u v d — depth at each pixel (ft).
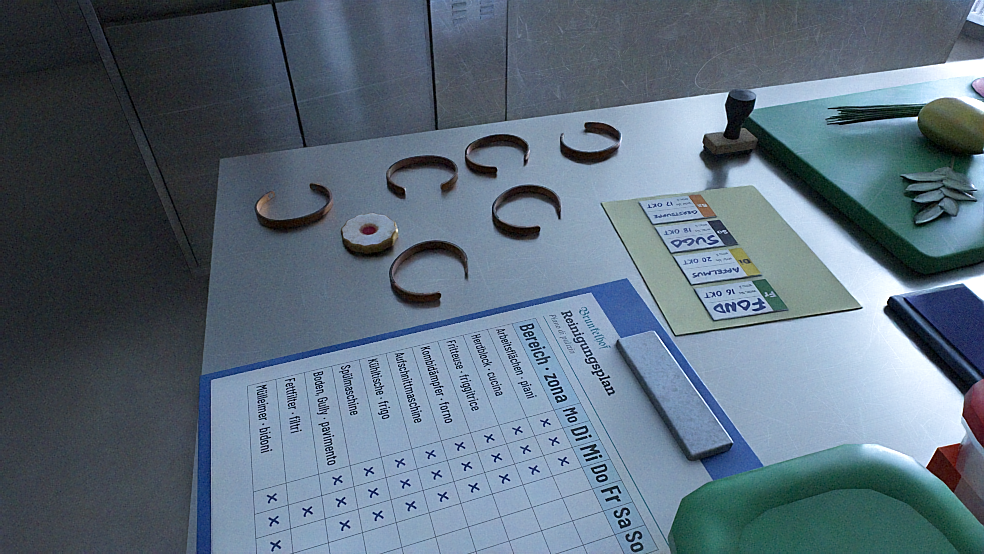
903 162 1.987
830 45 7.221
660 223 1.841
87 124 8.404
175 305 5.869
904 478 0.898
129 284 6.083
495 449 1.276
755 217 1.867
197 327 5.661
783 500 0.879
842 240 1.795
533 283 1.664
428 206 1.920
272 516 1.172
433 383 1.400
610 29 5.844
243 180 2.027
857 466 0.913
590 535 1.144
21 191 7.249
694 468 1.244
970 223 1.754
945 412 1.359
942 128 1.986
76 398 5.084
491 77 5.622
